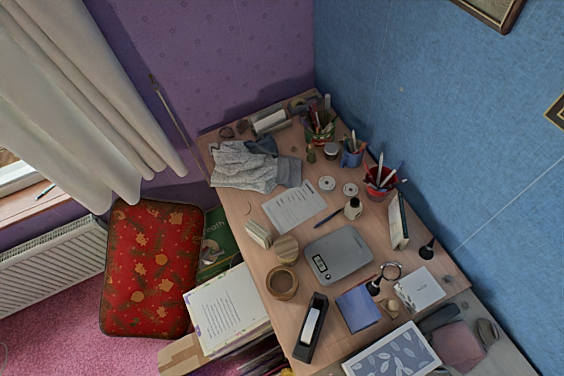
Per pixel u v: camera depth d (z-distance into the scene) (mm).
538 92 560
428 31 732
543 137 586
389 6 815
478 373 884
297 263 1078
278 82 1423
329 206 1171
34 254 1464
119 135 1174
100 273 1962
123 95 986
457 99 738
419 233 1080
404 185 1139
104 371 1676
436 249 1046
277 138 1360
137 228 1517
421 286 913
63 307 1879
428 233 1076
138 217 1519
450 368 898
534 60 543
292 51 1322
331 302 1002
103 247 1660
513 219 735
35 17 758
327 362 919
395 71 908
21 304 1738
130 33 997
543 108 564
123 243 1515
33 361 1745
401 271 1024
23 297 1707
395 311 951
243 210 1204
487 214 808
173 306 1612
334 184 1193
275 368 1265
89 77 922
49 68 878
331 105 1443
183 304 1635
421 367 802
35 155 1007
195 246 1605
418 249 1053
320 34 1241
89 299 1886
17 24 783
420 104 869
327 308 989
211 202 1944
